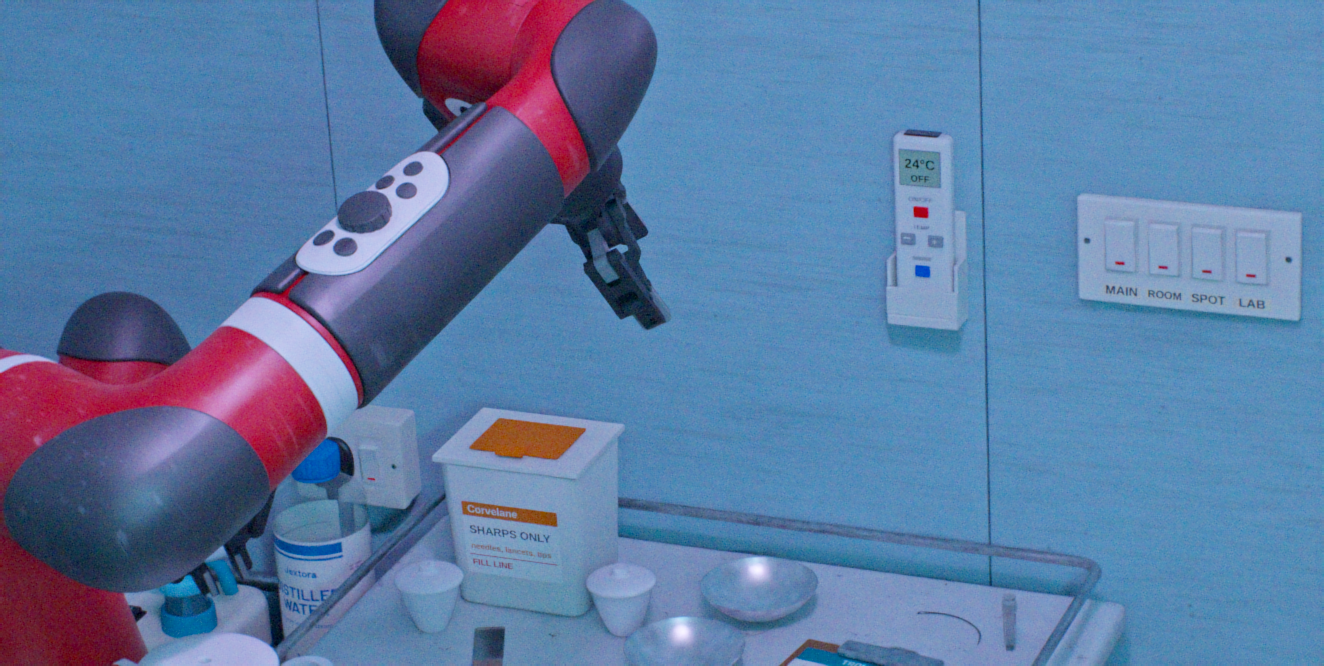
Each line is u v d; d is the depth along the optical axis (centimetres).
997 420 306.0
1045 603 305.2
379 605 311.3
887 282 301.7
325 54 317.3
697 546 322.4
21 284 339.9
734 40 301.5
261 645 205.1
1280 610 302.8
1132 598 307.7
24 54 329.6
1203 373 297.0
